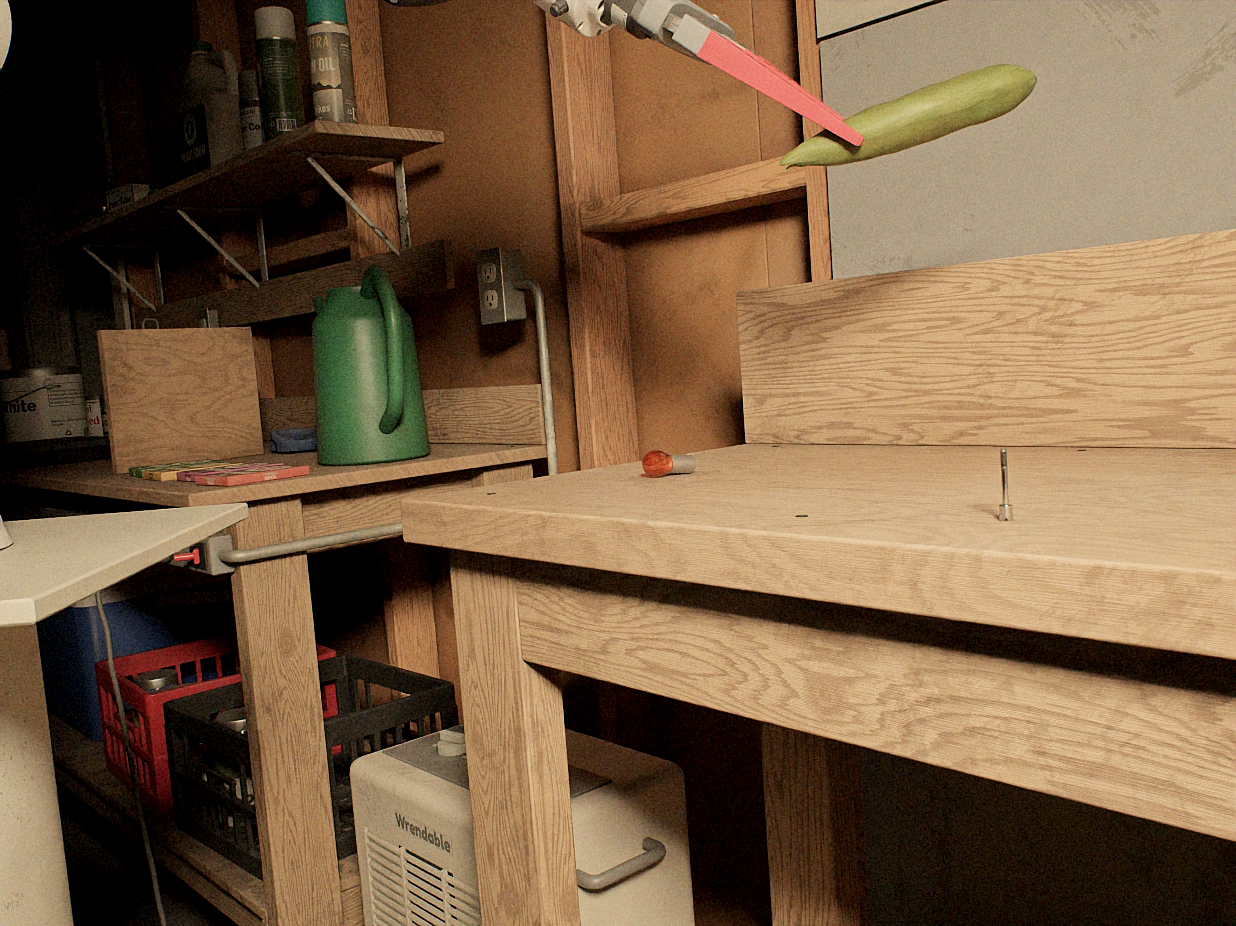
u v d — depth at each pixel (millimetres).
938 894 1235
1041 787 544
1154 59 966
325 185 2281
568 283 1606
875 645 608
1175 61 953
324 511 1498
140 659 2085
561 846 890
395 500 1569
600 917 1186
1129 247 865
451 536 859
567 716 1877
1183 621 455
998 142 1081
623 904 1207
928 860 1240
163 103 2858
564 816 892
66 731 2309
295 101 1820
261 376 2538
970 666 566
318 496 1492
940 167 1130
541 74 1733
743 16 1424
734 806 1603
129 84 2932
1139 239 993
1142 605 467
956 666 572
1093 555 490
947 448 985
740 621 682
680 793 1262
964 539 550
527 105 1767
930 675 584
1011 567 509
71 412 2461
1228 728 475
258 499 1367
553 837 885
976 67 1089
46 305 3692
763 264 1447
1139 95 978
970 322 974
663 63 1537
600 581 778
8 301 3860
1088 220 1025
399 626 2104
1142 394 871
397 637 2102
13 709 654
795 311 1116
